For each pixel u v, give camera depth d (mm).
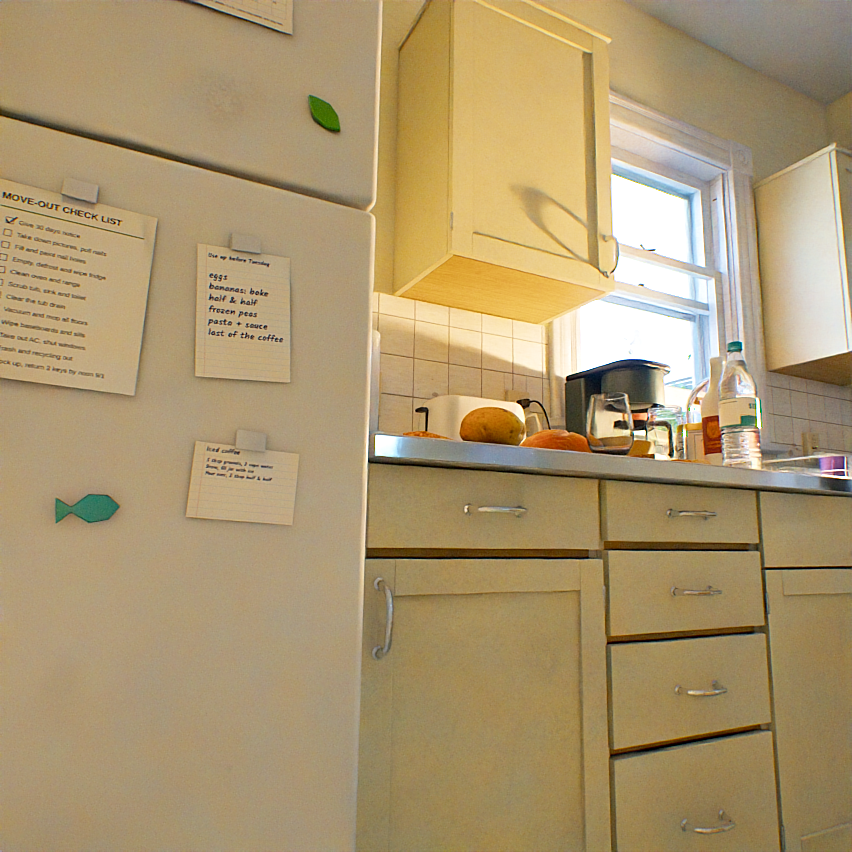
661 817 1176
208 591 724
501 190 1590
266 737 730
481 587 1070
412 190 1709
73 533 671
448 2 1619
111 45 758
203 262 768
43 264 689
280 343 797
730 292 2471
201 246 770
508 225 1585
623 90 2326
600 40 1823
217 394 758
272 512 763
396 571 1004
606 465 1175
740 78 2672
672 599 1264
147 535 703
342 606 792
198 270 764
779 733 1351
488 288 1706
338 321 843
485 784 1032
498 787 1042
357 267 867
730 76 2642
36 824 623
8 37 709
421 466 1051
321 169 863
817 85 2822
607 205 1743
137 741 671
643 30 2425
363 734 945
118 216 731
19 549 647
